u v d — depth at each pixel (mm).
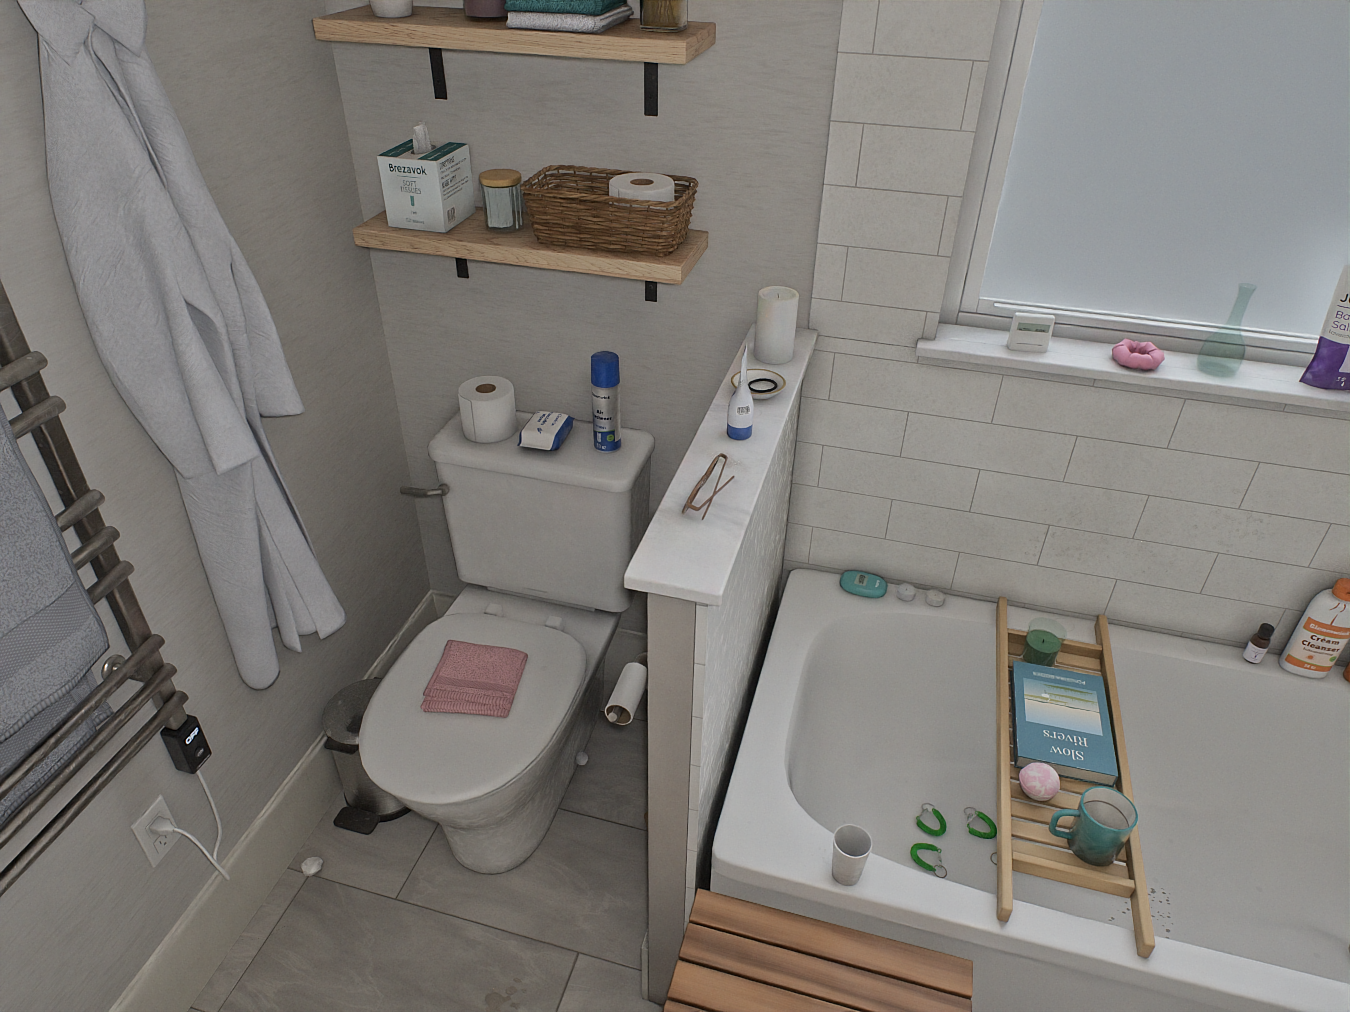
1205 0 1378
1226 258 1565
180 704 1430
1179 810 1964
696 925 1401
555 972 1804
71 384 1279
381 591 2199
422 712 1731
